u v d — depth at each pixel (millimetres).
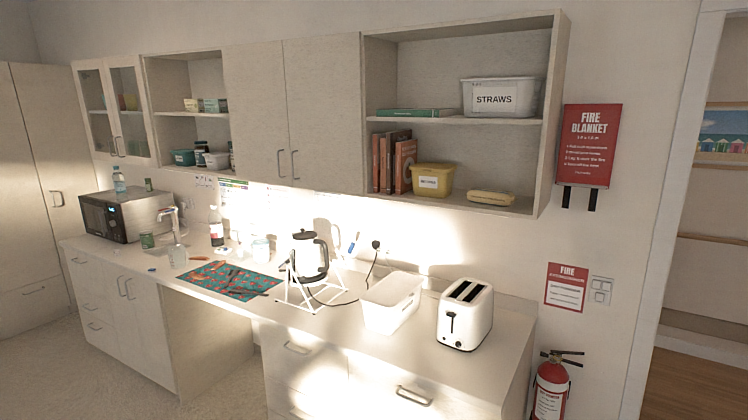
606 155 1417
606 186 1450
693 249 2736
